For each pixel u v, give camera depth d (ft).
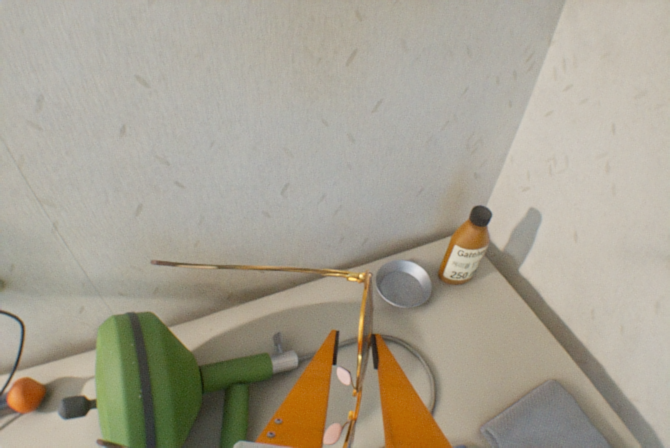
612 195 1.573
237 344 1.777
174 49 1.086
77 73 1.016
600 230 1.671
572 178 1.751
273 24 1.152
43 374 1.611
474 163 2.037
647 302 1.513
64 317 1.608
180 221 1.520
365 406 1.590
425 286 2.010
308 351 1.763
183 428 1.187
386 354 0.596
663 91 1.256
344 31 1.258
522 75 1.728
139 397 1.078
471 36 1.469
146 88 1.128
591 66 1.506
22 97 0.989
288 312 1.907
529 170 1.991
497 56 1.591
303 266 2.050
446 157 1.910
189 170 1.381
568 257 1.883
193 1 1.020
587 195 1.695
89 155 1.190
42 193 1.202
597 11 1.404
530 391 1.636
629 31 1.309
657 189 1.375
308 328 1.847
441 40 1.429
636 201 1.472
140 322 1.260
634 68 1.336
